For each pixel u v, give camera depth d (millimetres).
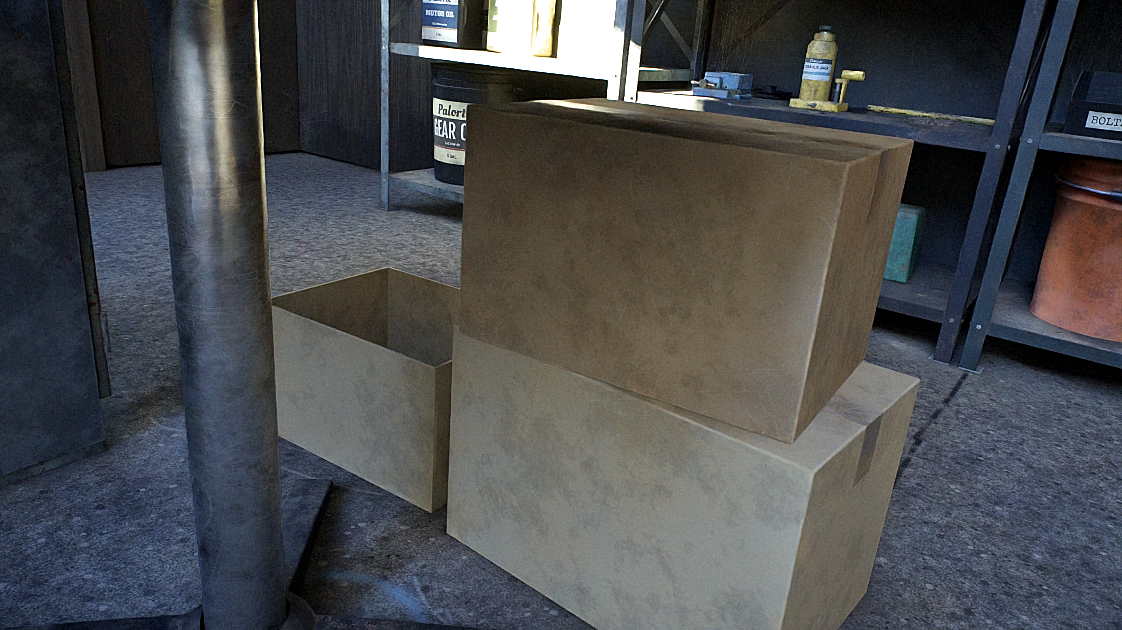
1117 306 1650
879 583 1040
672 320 772
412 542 1043
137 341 1570
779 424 738
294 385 1213
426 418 1064
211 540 720
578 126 775
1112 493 1310
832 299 724
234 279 641
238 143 611
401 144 3305
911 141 861
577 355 845
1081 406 1639
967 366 1775
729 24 2376
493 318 896
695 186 725
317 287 1297
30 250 1032
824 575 826
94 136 2947
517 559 982
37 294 1053
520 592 968
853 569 923
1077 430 1528
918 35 2089
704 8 2384
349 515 1087
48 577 928
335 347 1135
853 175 671
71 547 980
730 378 754
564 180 799
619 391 820
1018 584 1061
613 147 760
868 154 712
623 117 846
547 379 881
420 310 1402
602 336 821
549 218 821
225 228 625
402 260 2224
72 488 1095
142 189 2771
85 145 2931
